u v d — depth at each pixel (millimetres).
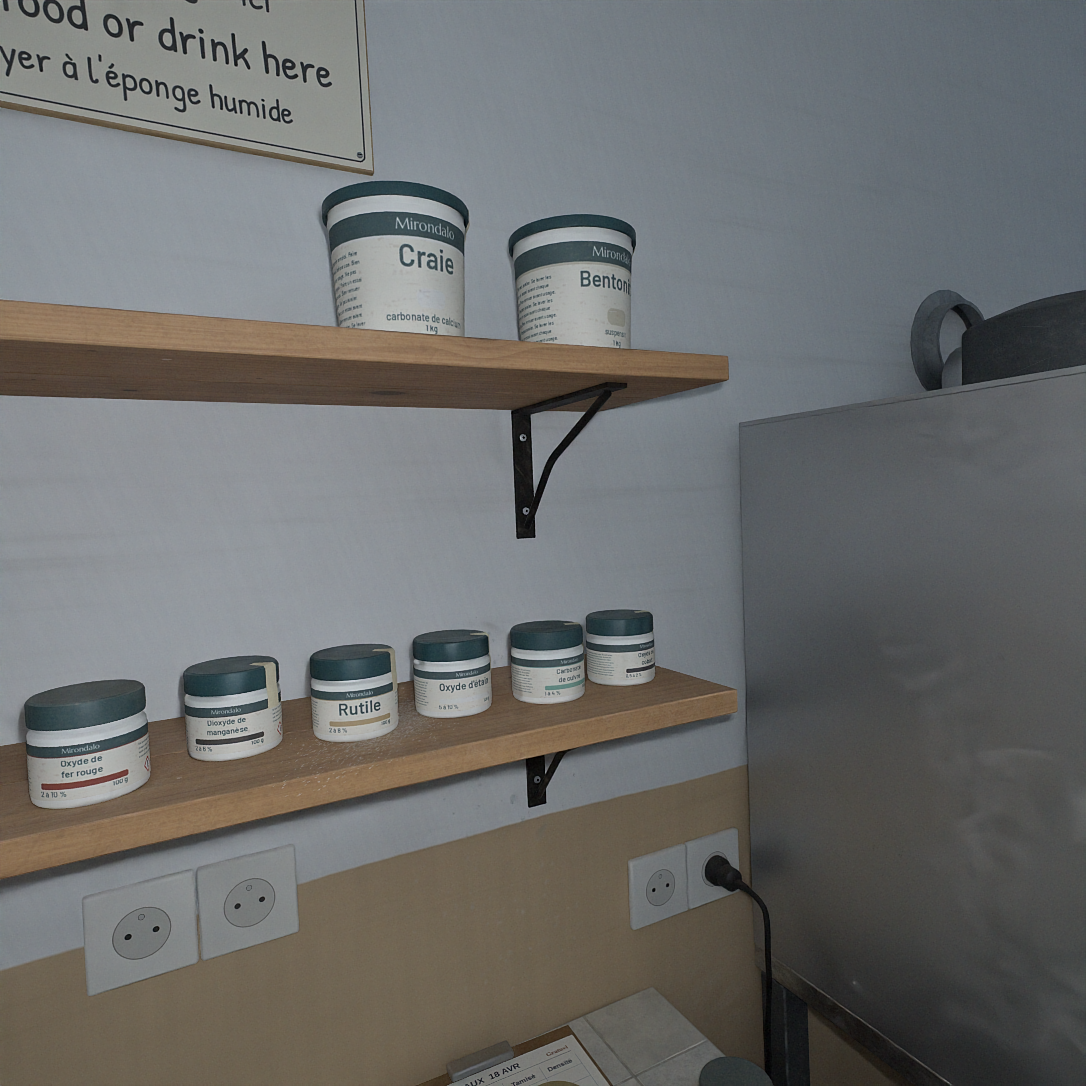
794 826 874
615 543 866
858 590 773
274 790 481
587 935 863
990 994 679
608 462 858
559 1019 848
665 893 903
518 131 792
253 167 671
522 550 809
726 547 946
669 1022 841
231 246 664
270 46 664
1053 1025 633
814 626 828
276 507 687
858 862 796
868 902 789
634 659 688
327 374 545
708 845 934
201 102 640
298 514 697
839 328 1030
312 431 701
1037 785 629
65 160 605
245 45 655
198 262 652
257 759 529
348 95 697
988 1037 683
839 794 812
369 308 569
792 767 871
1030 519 620
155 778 501
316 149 685
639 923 886
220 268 660
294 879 697
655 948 910
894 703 744
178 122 632
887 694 751
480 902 797
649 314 879
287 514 692
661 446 893
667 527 901
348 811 727
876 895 779
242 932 677
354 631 725
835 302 1024
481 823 795
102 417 621
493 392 665
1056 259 1266
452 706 606
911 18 1076
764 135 954
